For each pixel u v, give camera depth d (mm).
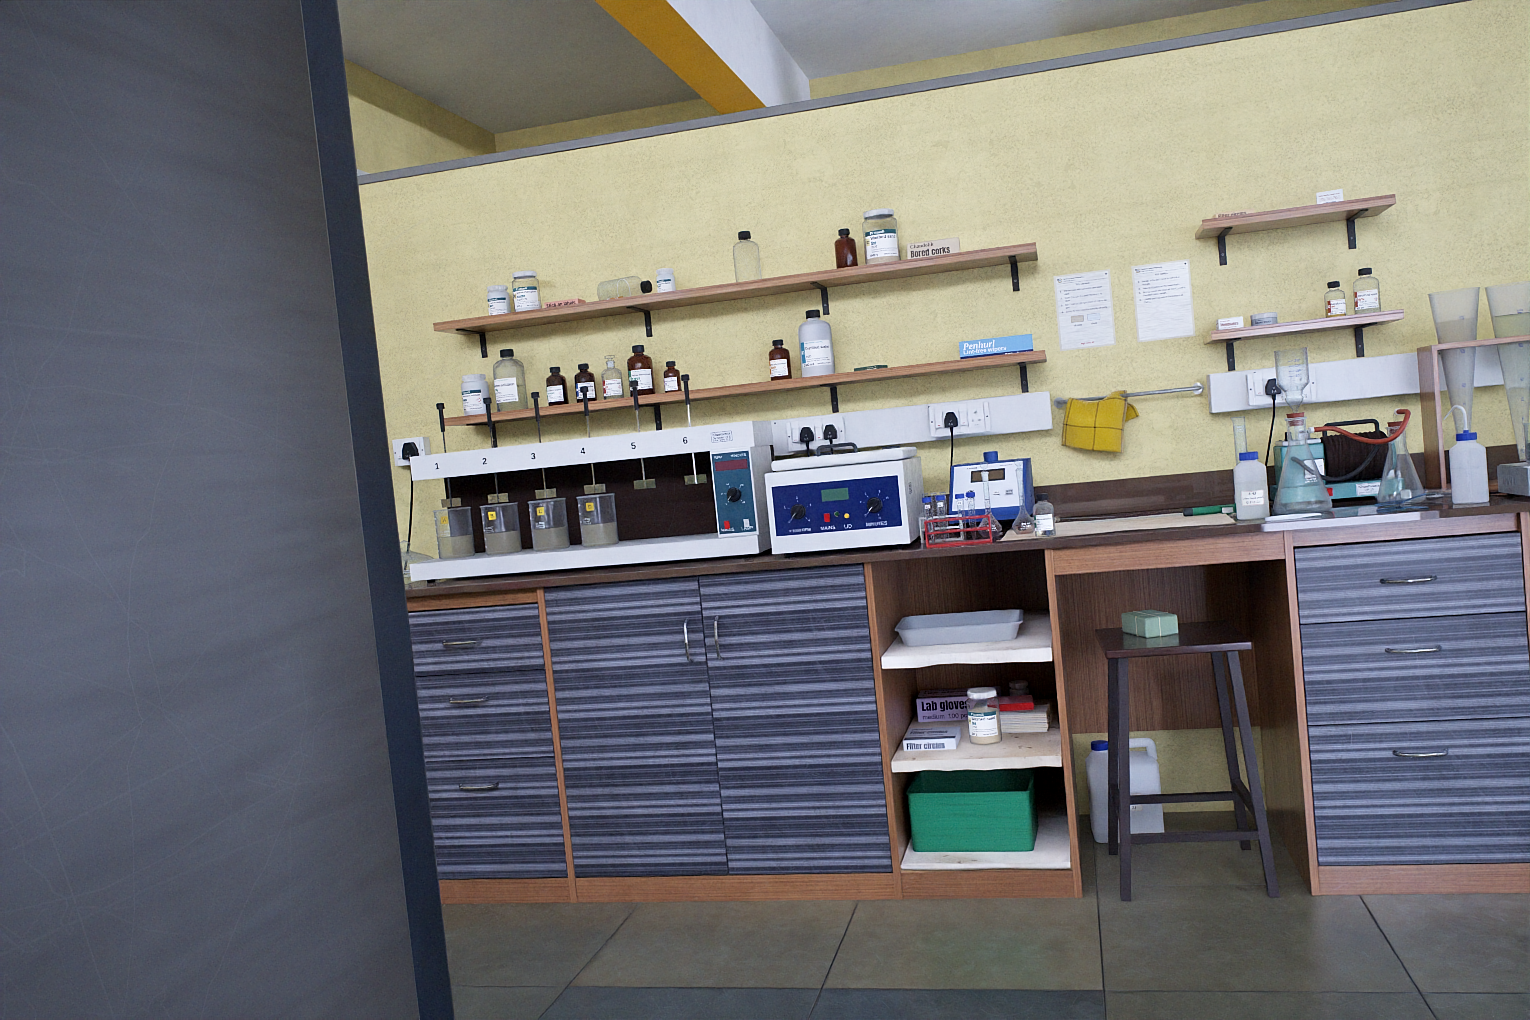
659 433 3471
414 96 7402
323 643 190
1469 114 3378
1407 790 2909
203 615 165
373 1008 195
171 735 157
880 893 3228
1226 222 3356
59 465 143
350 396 214
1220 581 3606
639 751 3352
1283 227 3492
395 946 202
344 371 213
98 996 142
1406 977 2516
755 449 3418
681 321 3939
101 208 153
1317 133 3469
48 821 138
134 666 152
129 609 152
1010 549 3062
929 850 3282
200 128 172
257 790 172
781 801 3269
